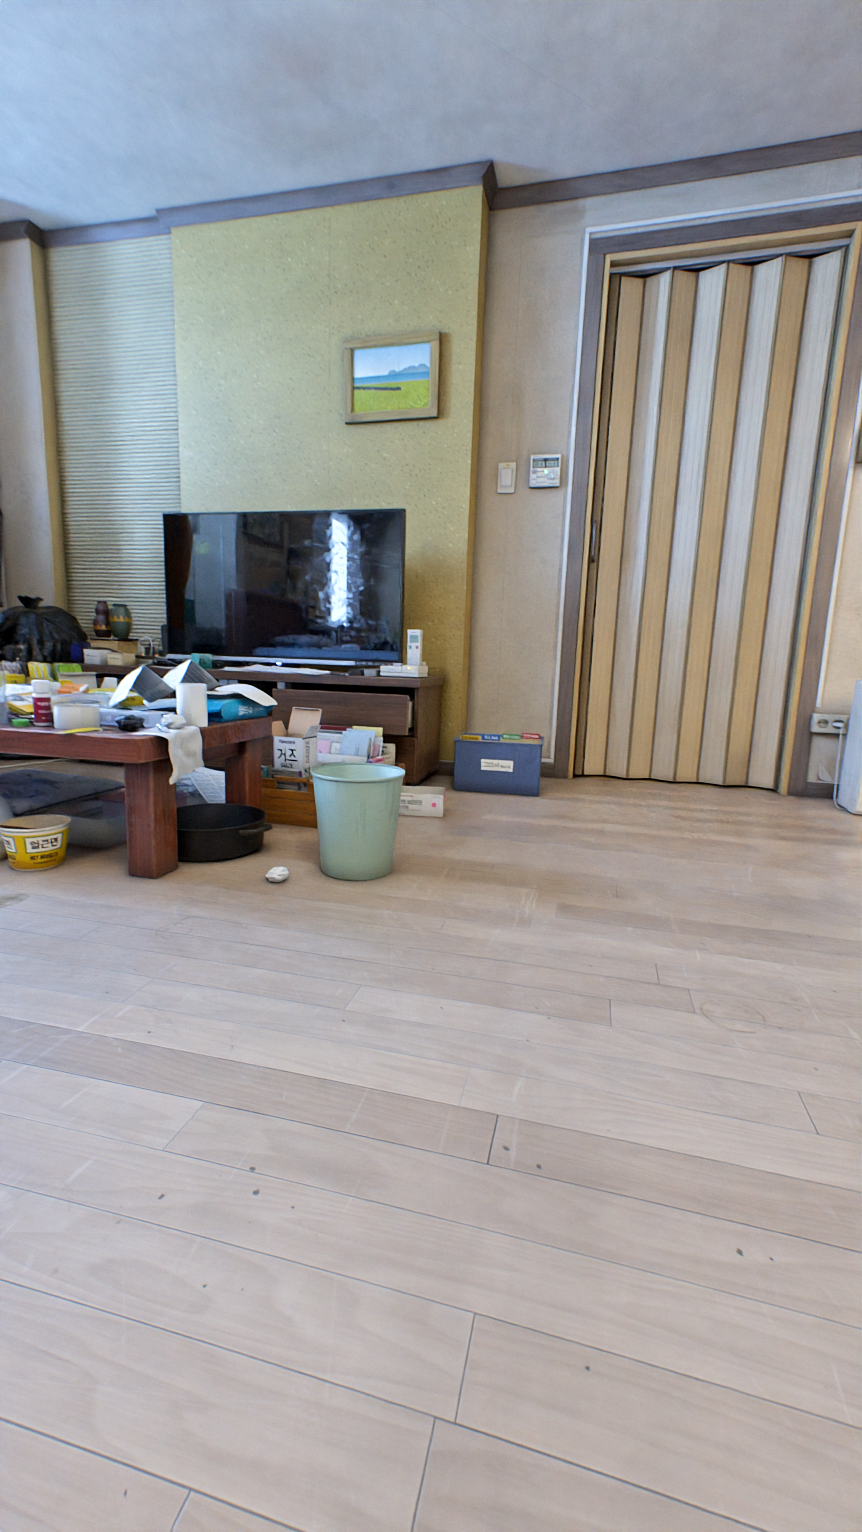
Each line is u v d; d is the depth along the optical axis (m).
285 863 1.576
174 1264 0.546
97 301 2.952
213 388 2.840
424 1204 0.611
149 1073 0.785
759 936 1.244
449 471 2.643
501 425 2.710
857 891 1.519
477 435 2.700
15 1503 0.399
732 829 2.056
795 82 2.081
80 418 3.059
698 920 1.310
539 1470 0.420
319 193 2.588
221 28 1.962
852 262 2.340
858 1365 0.490
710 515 2.633
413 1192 0.624
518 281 2.616
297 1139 0.686
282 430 2.791
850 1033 0.925
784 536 2.592
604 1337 0.500
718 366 2.541
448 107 2.196
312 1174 0.642
